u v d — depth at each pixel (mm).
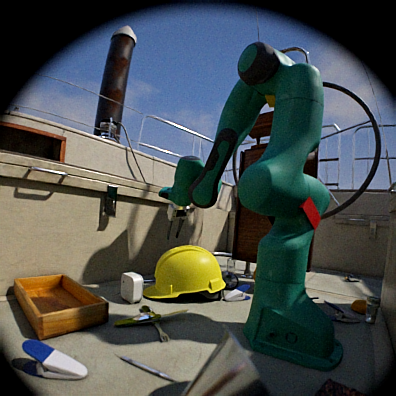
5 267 518
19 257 549
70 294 581
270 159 390
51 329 363
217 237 1846
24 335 352
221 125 593
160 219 980
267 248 434
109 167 1269
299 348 379
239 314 581
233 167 1430
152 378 302
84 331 412
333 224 1442
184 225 1118
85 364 311
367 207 1596
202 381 214
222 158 602
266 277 433
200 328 483
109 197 747
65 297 553
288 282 413
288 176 379
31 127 905
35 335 362
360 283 1051
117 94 2428
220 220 1861
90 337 393
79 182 660
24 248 559
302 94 384
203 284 638
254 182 378
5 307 444
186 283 627
